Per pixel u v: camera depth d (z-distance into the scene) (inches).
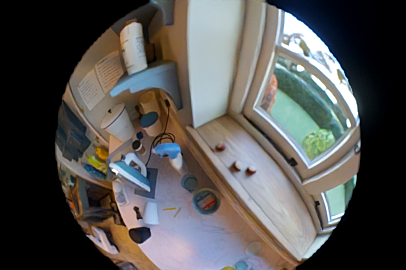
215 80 9.55
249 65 7.81
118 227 25.36
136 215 12.51
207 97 11.04
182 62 7.04
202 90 9.75
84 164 16.32
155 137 23.74
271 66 6.69
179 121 21.78
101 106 14.91
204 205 15.42
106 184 34.37
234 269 6.08
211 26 3.65
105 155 26.51
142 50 5.22
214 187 17.98
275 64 6.31
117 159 19.14
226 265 7.31
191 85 8.43
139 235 7.70
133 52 4.49
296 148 8.97
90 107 11.10
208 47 5.69
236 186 10.01
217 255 9.45
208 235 12.46
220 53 6.76
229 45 6.19
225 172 10.89
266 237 9.30
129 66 5.68
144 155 20.76
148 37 9.77
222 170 11.02
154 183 17.35
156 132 23.06
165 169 19.40
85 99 7.74
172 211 14.79
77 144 9.14
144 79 7.17
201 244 11.17
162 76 8.29
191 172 19.46
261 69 7.66
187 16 2.14
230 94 13.07
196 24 3.12
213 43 5.46
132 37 2.68
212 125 14.65
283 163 10.56
